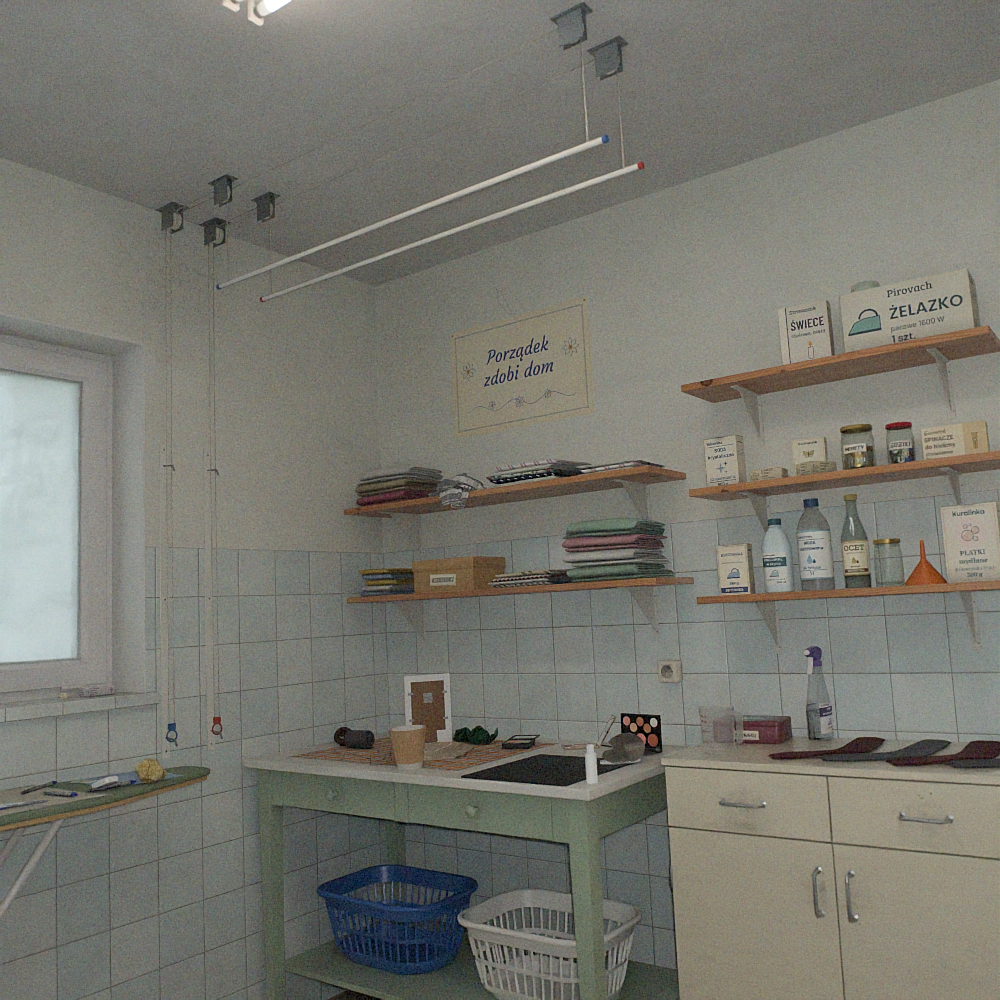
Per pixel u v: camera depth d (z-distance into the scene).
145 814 2.667
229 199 2.739
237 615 3.006
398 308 3.627
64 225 2.667
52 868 2.433
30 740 2.427
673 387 2.894
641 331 2.975
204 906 2.785
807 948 2.084
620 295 3.031
